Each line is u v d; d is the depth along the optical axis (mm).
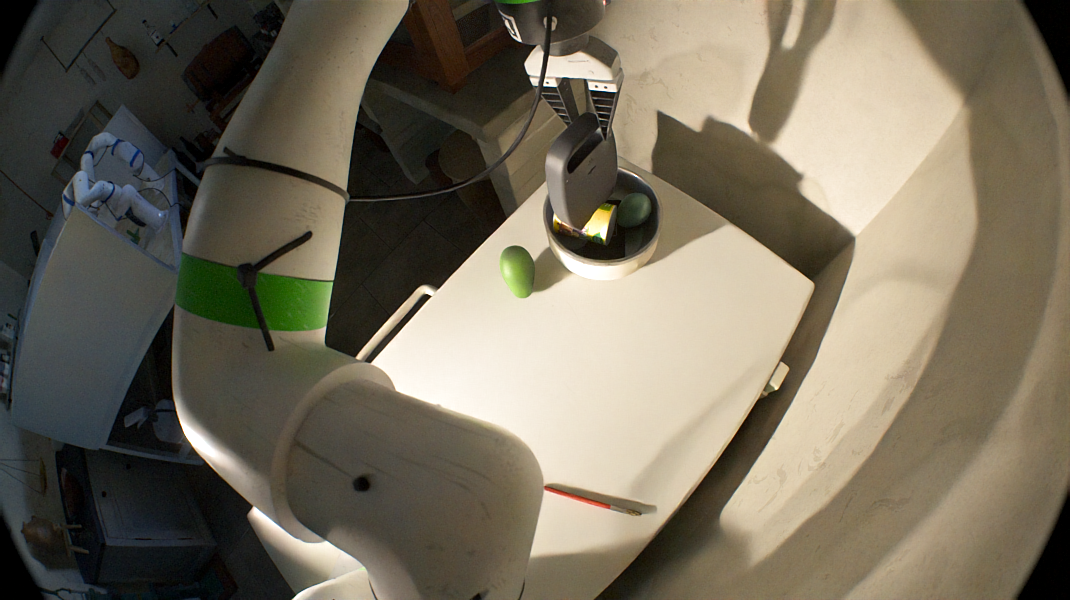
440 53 811
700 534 517
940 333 228
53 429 537
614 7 722
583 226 604
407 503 133
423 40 791
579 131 445
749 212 959
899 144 439
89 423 749
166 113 1764
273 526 579
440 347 687
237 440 144
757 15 495
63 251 509
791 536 291
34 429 420
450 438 159
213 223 163
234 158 157
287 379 165
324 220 216
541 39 287
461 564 128
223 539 1343
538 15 260
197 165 2084
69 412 633
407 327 715
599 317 661
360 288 1817
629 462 555
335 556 545
